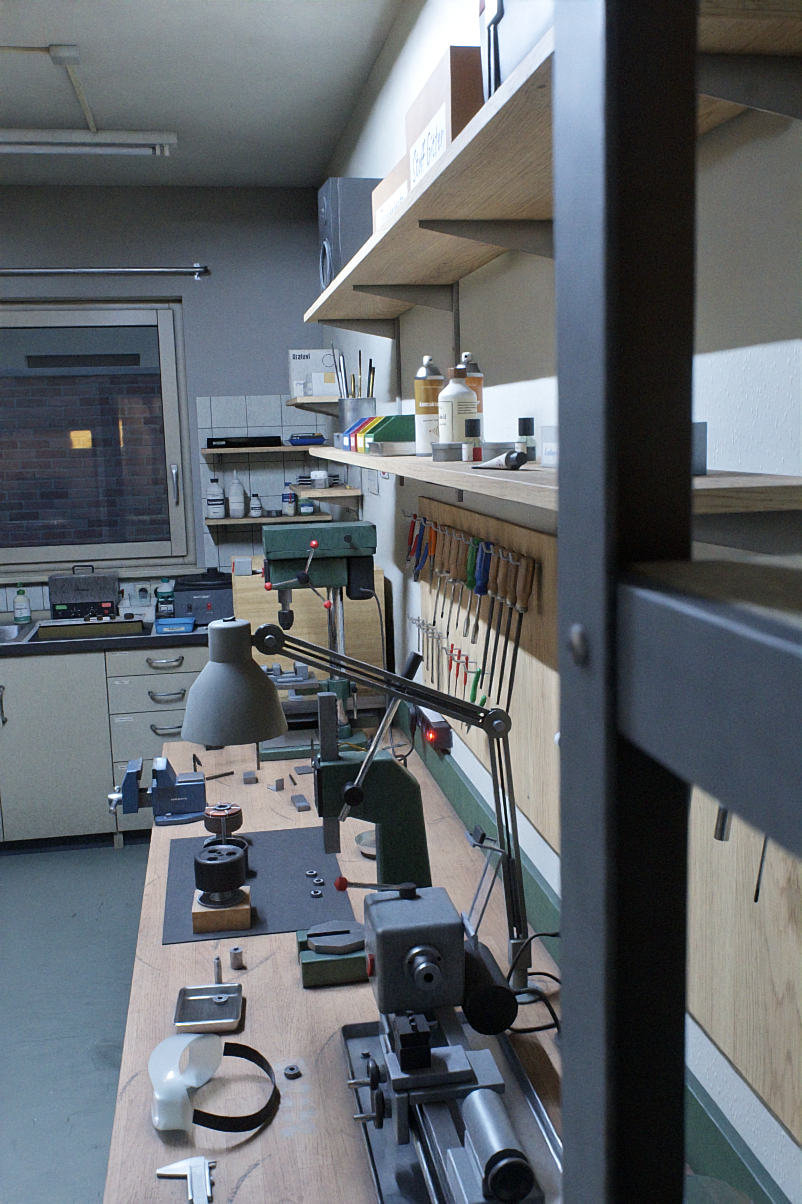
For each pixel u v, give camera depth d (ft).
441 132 4.571
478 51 4.377
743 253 3.703
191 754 10.255
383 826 5.970
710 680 0.674
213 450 15.720
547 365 5.865
